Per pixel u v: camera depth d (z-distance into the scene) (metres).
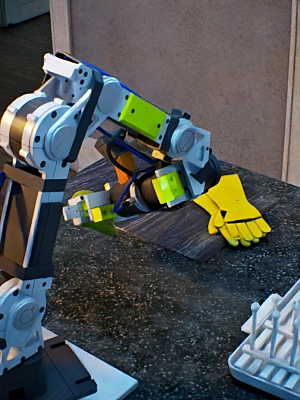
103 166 1.648
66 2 3.146
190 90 2.962
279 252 1.363
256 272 1.313
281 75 2.672
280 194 1.537
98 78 0.925
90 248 1.386
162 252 1.371
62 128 0.906
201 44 2.835
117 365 1.122
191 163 1.167
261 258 1.349
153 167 1.151
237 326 1.192
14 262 0.953
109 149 1.151
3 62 4.842
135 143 1.743
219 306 1.236
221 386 1.079
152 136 1.047
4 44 5.149
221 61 2.811
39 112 0.899
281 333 1.122
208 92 2.911
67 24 3.196
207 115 2.962
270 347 1.061
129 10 2.981
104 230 1.300
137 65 3.079
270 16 2.596
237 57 2.758
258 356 1.077
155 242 1.396
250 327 1.143
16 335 0.972
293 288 1.225
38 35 5.288
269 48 2.655
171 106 3.058
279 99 2.721
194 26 2.819
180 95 3.005
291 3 2.522
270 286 1.278
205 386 1.080
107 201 1.210
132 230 1.431
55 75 0.959
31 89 4.433
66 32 3.220
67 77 0.918
